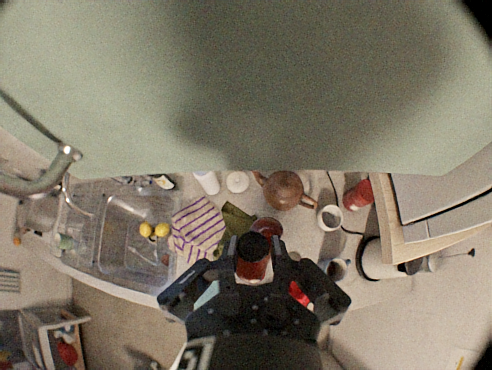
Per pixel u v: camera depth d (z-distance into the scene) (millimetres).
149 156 95
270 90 53
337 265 495
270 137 78
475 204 51
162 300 97
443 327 168
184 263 589
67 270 609
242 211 634
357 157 86
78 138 72
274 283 105
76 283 1422
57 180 71
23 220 504
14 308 520
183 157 97
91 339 1149
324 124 65
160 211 870
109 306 1316
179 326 1227
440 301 237
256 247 159
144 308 1304
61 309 1085
